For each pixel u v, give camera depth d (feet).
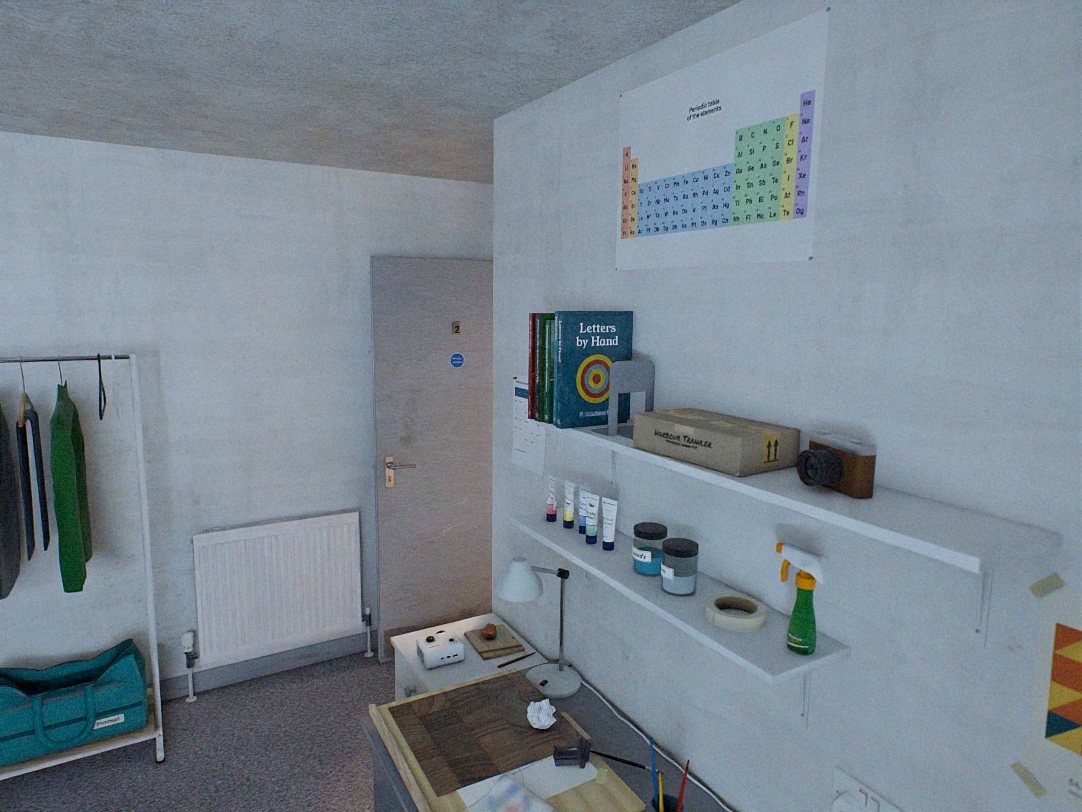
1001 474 3.256
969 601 3.421
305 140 8.643
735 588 4.787
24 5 4.702
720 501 4.858
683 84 4.917
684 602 4.557
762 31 4.294
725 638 4.086
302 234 10.366
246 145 9.006
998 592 3.302
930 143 3.445
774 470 4.068
